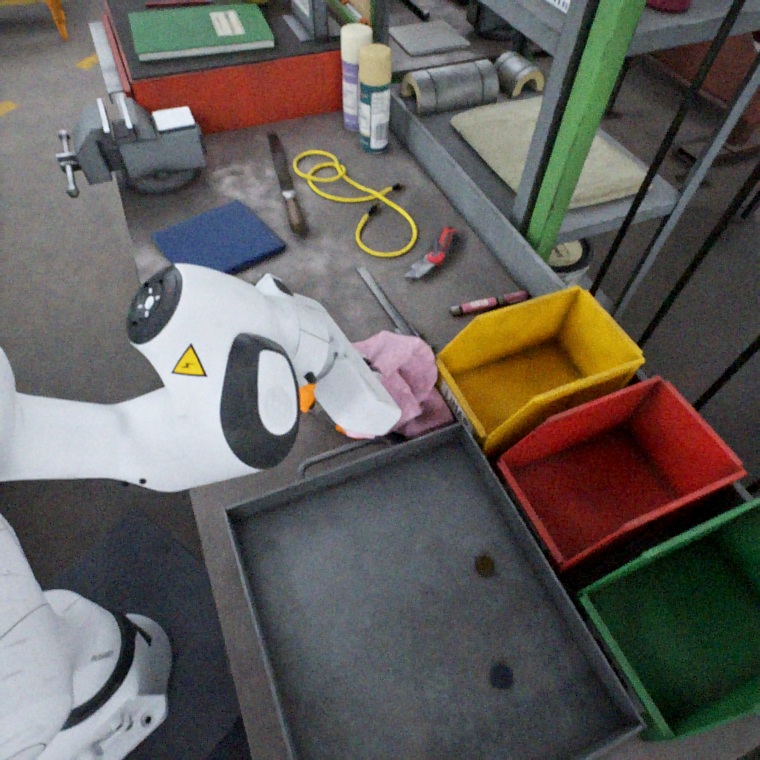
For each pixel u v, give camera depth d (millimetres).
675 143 2893
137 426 442
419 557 628
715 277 2263
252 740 531
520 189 942
